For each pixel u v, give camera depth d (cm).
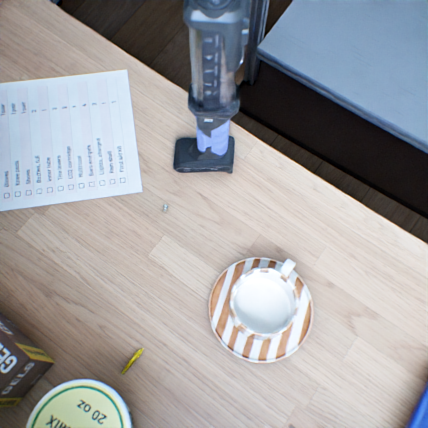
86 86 84.3
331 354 71.0
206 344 71.4
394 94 160.3
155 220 77.1
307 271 74.6
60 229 76.7
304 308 72.4
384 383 69.9
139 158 80.3
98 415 56.4
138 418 68.5
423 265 74.9
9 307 73.1
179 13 198.0
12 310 73.0
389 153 178.8
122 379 70.0
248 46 168.7
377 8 170.0
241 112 184.7
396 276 74.4
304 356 70.9
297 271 74.6
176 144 79.1
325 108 184.5
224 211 77.6
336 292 73.7
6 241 76.2
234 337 71.1
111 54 86.2
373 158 178.3
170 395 69.4
